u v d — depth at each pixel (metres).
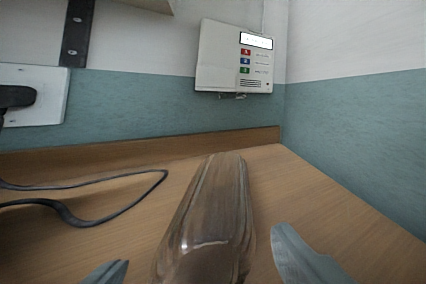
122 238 0.105
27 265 0.087
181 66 0.251
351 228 0.118
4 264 0.087
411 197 0.130
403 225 0.134
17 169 0.156
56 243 0.100
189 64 0.257
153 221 0.119
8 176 0.153
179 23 0.251
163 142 0.220
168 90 0.240
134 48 0.220
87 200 0.140
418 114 0.130
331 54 0.229
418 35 0.134
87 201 0.139
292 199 0.149
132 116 0.217
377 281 0.085
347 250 0.101
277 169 0.209
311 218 0.127
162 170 0.192
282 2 0.366
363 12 0.185
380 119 0.158
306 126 0.272
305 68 0.289
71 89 0.188
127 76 0.215
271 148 0.290
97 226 0.113
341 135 0.201
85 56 0.191
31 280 0.080
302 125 0.284
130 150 0.201
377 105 0.162
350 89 0.194
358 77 0.185
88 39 0.194
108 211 0.128
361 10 0.188
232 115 0.292
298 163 0.229
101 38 0.203
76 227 0.112
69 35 0.184
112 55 0.208
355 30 0.194
